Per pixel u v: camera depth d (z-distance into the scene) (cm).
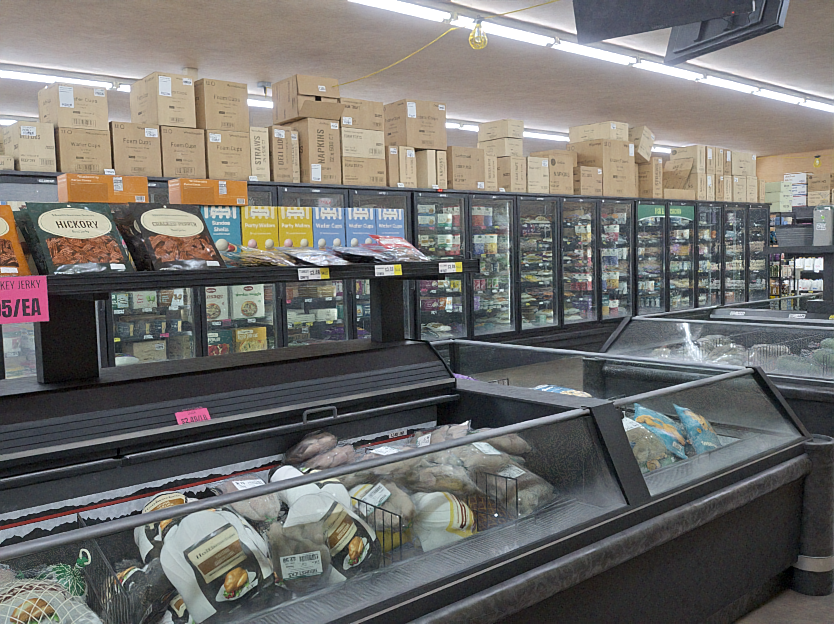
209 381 229.6
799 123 1210.5
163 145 629.4
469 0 573.2
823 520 301.4
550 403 246.6
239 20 606.2
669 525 235.6
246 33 642.0
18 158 563.4
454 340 433.9
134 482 214.6
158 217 213.2
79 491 205.2
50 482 200.4
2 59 702.5
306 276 228.2
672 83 886.1
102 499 209.4
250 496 163.4
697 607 256.8
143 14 584.9
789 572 310.8
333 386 249.9
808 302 562.6
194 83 662.7
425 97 927.3
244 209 251.2
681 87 909.9
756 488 271.0
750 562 279.1
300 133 726.9
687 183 1157.2
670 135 1303.3
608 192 1024.8
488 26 608.3
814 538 302.2
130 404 211.0
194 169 646.9
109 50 682.3
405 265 253.2
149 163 621.8
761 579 286.4
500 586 190.1
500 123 910.7
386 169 782.9
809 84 912.9
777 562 294.0
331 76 804.9
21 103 897.8
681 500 244.9
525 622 198.5
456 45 697.3
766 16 350.3
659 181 1098.9
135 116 663.3
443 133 824.9
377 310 291.4
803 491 302.9
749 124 1206.7
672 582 244.6
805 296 722.6
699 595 256.9
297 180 727.3
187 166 642.9
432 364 279.5
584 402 246.7
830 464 300.6
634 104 1010.3
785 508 293.8
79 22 600.2
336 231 274.7
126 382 216.8
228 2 562.8
